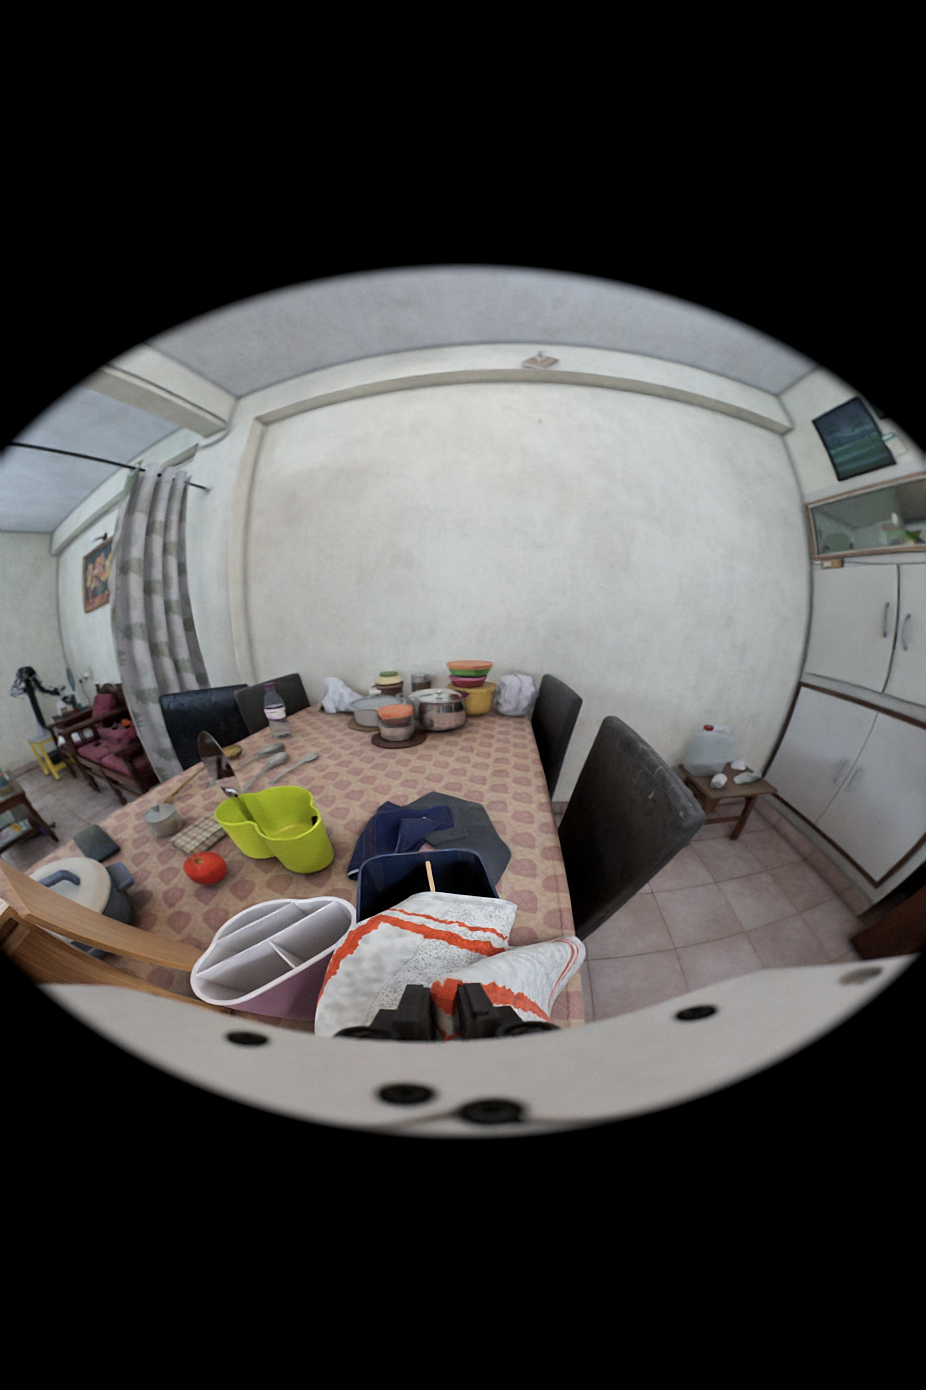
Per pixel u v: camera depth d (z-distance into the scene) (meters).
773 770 1.137
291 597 1.173
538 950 0.140
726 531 0.830
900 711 0.435
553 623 1.105
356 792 0.579
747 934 0.488
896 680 0.448
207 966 0.096
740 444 0.589
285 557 1.101
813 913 0.431
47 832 0.599
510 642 1.154
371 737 0.884
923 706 0.330
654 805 0.326
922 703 0.331
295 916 0.187
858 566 0.506
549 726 0.910
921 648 0.318
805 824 0.824
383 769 0.684
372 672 1.267
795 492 0.629
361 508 0.991
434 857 0.239
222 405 0.556
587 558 0.988
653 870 0.279
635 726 1.223
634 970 0.495
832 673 0.782
